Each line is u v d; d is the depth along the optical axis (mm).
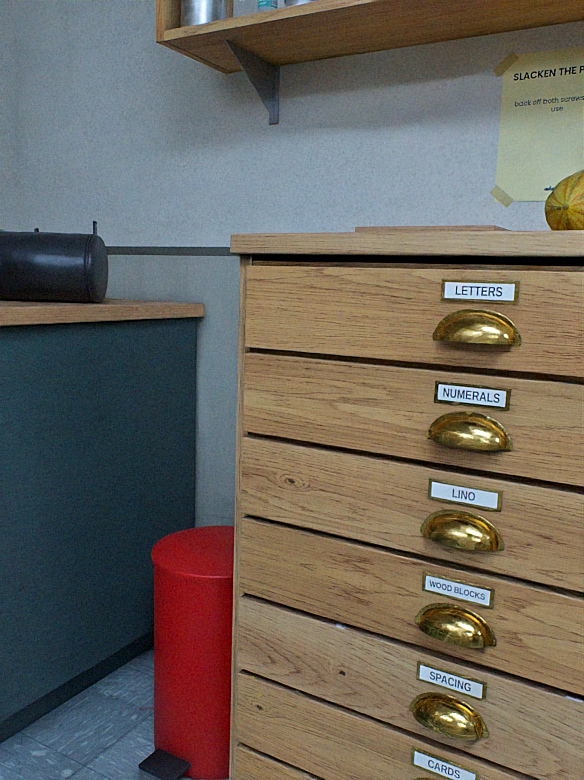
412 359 862
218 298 1684
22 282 1430
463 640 845
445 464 877
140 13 1703
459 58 1332
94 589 1498
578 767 817
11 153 1964
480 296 808
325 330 919
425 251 836
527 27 1255
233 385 1692
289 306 943
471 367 846
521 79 1279
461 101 1339
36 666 1382
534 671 830
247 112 1583
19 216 2007
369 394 898
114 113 1782
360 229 1006
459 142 1350
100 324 1432
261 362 976
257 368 981
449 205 1374
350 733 973
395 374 876
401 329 865
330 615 967
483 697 865
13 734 1441
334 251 897
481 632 846
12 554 1303
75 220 1896
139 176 1764
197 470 1781
